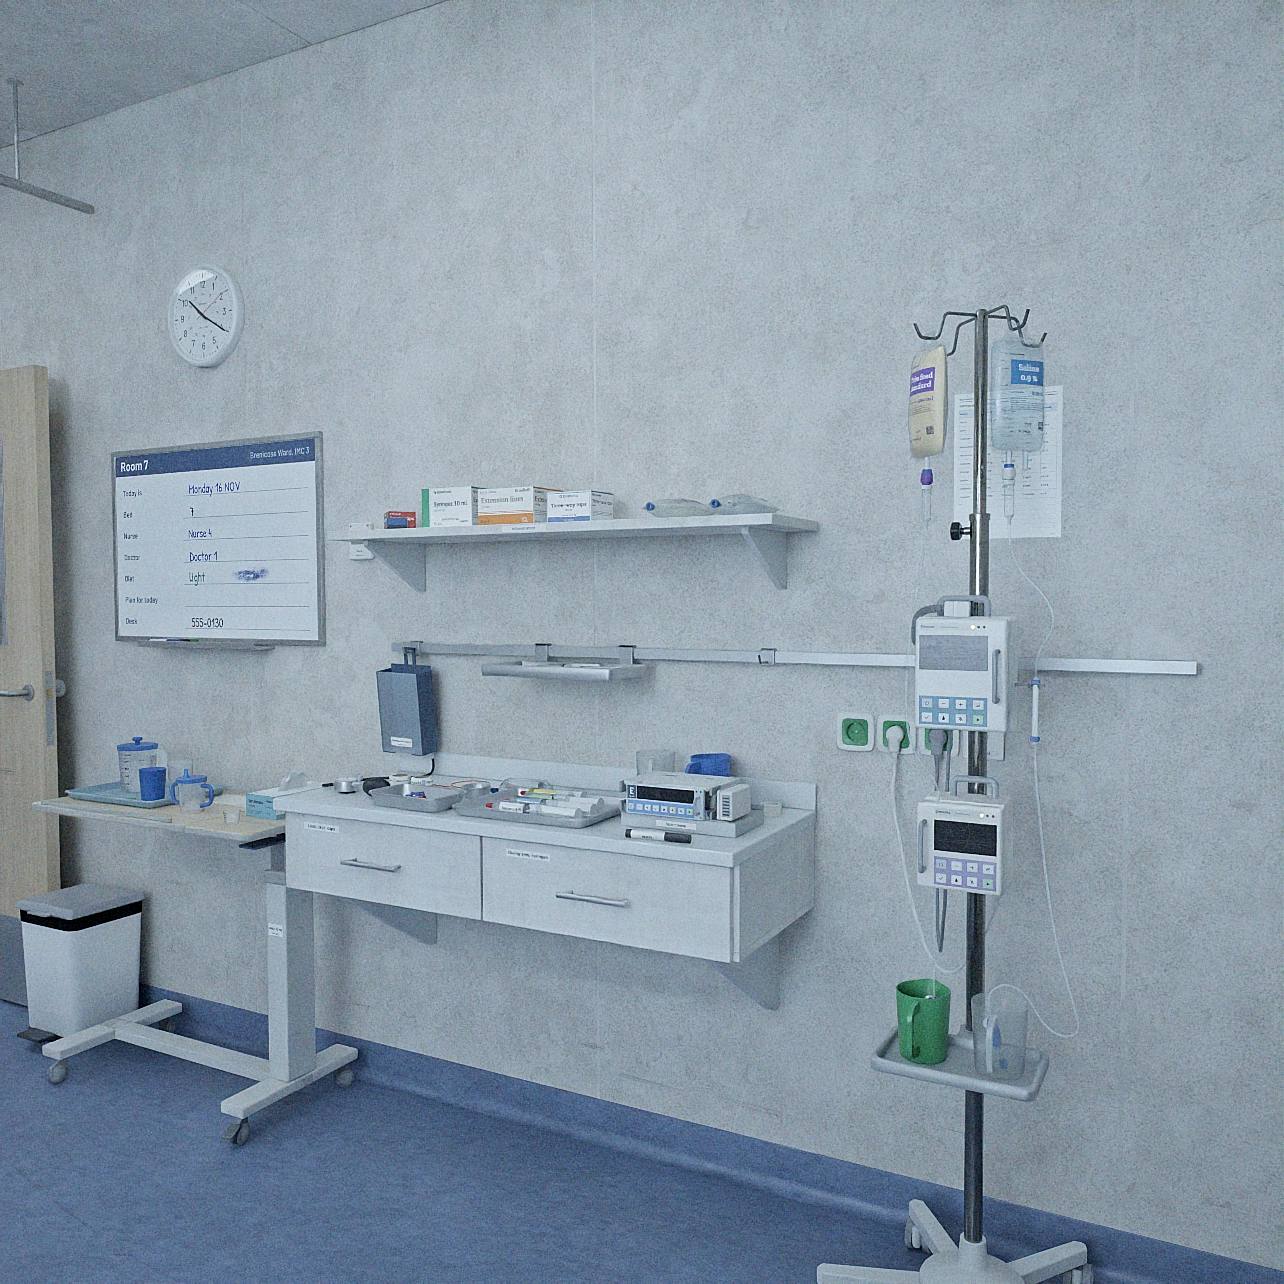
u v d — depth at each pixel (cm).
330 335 303.8
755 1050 250.2
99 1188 248.9
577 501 245.8
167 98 331.7
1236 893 202.4
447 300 284.1
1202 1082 206.3
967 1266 194.8
